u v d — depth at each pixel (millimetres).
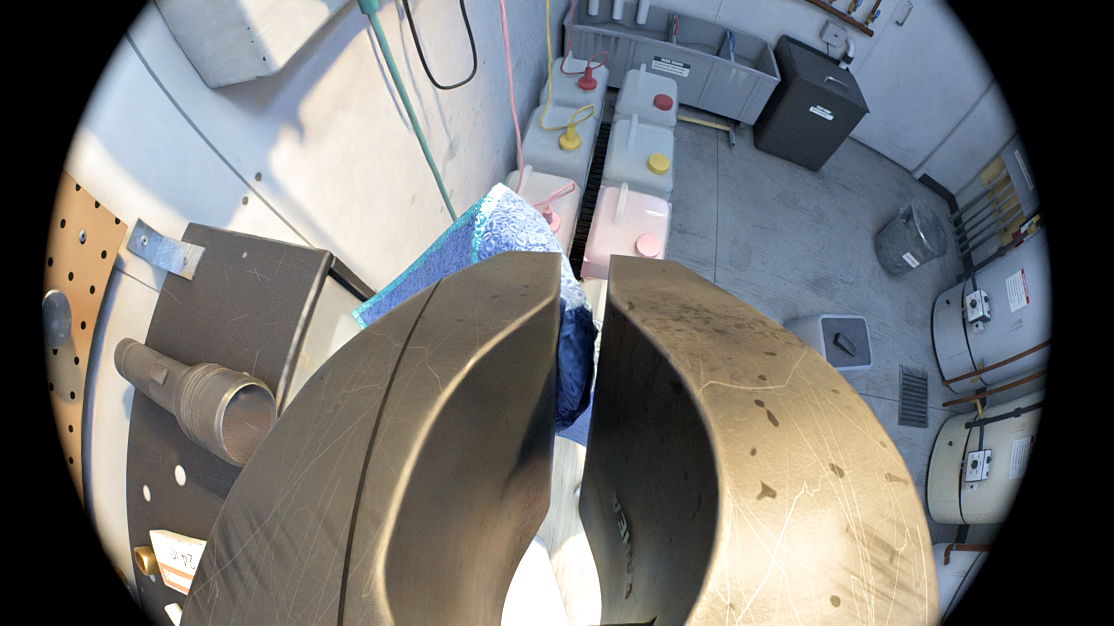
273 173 317
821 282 1488
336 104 379
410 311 51
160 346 172
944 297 1353
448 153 765
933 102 1186
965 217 1520
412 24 390
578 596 385
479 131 910
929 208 1228
